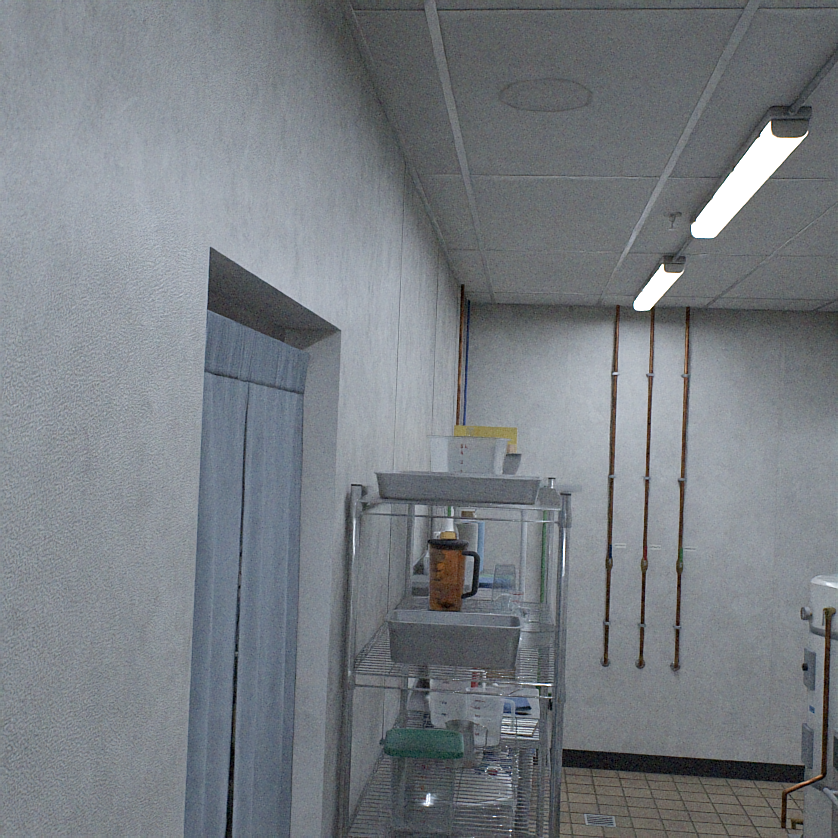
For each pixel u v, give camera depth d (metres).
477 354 6.100
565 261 4.649
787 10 1.942
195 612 1.463
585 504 6.009
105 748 0.983
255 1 1.405
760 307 5.847
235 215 1.348
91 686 0.945
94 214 0.915
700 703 5.909
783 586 5.880
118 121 0.960
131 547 1.030
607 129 2.714
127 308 0.998
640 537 5.971
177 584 1.173
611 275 4.950
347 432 2.256
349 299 2.220
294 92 1.650
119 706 1.014
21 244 0.786
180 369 1.156
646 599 5.957
